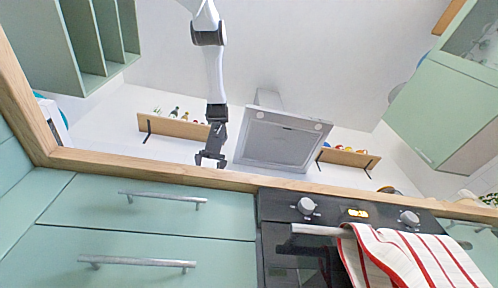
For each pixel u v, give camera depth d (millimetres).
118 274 372
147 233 444
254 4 1633
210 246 450
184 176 540
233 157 1476
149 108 1780
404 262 352
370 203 623
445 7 1693
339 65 1968
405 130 1695
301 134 1353
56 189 463
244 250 462
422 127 1557
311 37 1802
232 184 568
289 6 1650
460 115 1321
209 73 655
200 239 456
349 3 1651
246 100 2171
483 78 1233
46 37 823
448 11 1565
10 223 391
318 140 1385
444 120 1411
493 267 603
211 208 523
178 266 370
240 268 431
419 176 1847
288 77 2026
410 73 2045
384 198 662
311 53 1888
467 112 1286
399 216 610
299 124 1295
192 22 519
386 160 2104
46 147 472
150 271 388
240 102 2183
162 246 426
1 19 779
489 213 743
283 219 501
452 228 690
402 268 345
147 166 526
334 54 1901
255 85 2067
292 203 547
